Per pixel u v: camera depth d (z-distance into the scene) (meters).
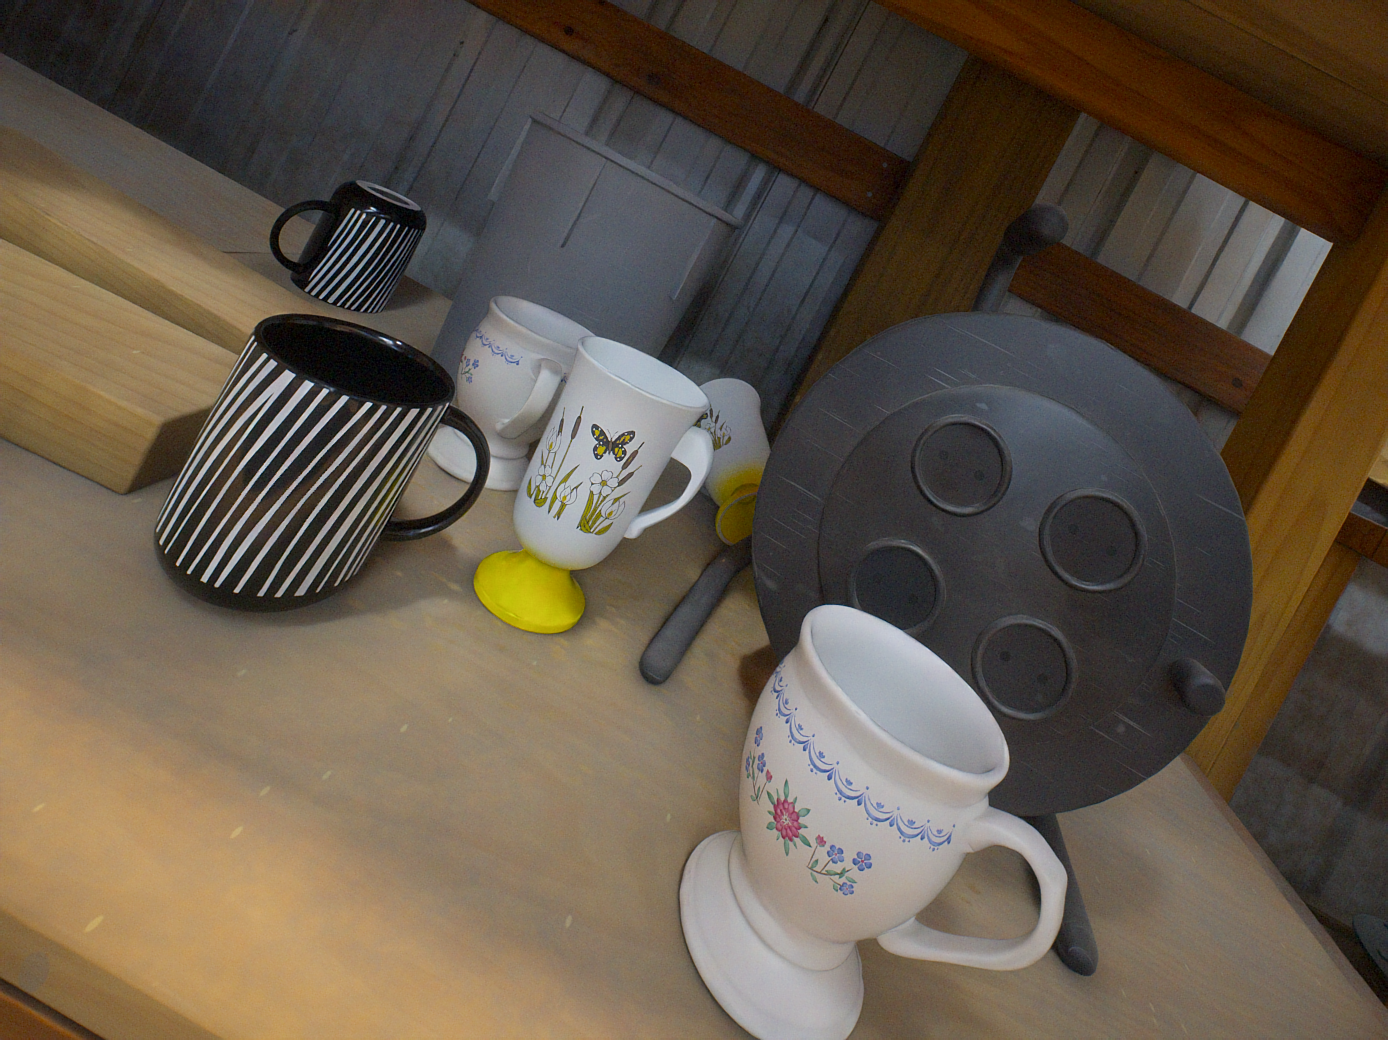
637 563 0.486
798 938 0.246
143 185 0.680
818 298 1.013
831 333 0.829
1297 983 0.418
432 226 1.030
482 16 1.042
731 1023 0.237
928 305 0.825
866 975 0.279
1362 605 0.986
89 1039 0.177
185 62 1.037
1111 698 0.327
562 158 0.577
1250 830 0.991
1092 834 0.456
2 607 0.244
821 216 1.010
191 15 1.040
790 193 1.010
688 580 0.499
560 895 0.248
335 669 0.287
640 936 0.249
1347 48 0.625
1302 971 0.432
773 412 1.011
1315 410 0.720
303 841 0.223
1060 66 0.779
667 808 0.306
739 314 1.017
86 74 1.042
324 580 0.297
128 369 0.337
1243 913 0.459
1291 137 0.771
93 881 0.189
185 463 0.286
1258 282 1.003
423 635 0.328
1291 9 0.614
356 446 0.284
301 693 0.270
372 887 0.221
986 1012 0.291
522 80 1.023
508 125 1.023
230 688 0.258
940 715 0.295
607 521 0.368
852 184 0.968
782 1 1.015
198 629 0.273
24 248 0.442
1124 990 0.342
